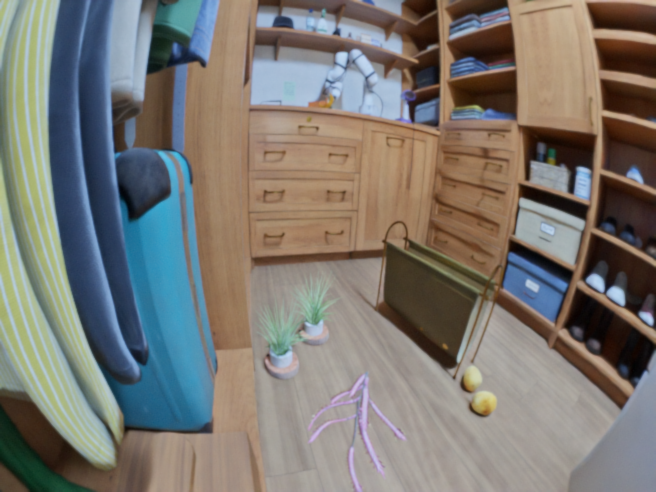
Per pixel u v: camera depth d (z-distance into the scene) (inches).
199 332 16.80
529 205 37.07
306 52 62.52
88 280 3.64
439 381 28.83
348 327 40.37
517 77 32.31
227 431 17.98
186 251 15.07
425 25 57.84
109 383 11.88
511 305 43.06
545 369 26.53
